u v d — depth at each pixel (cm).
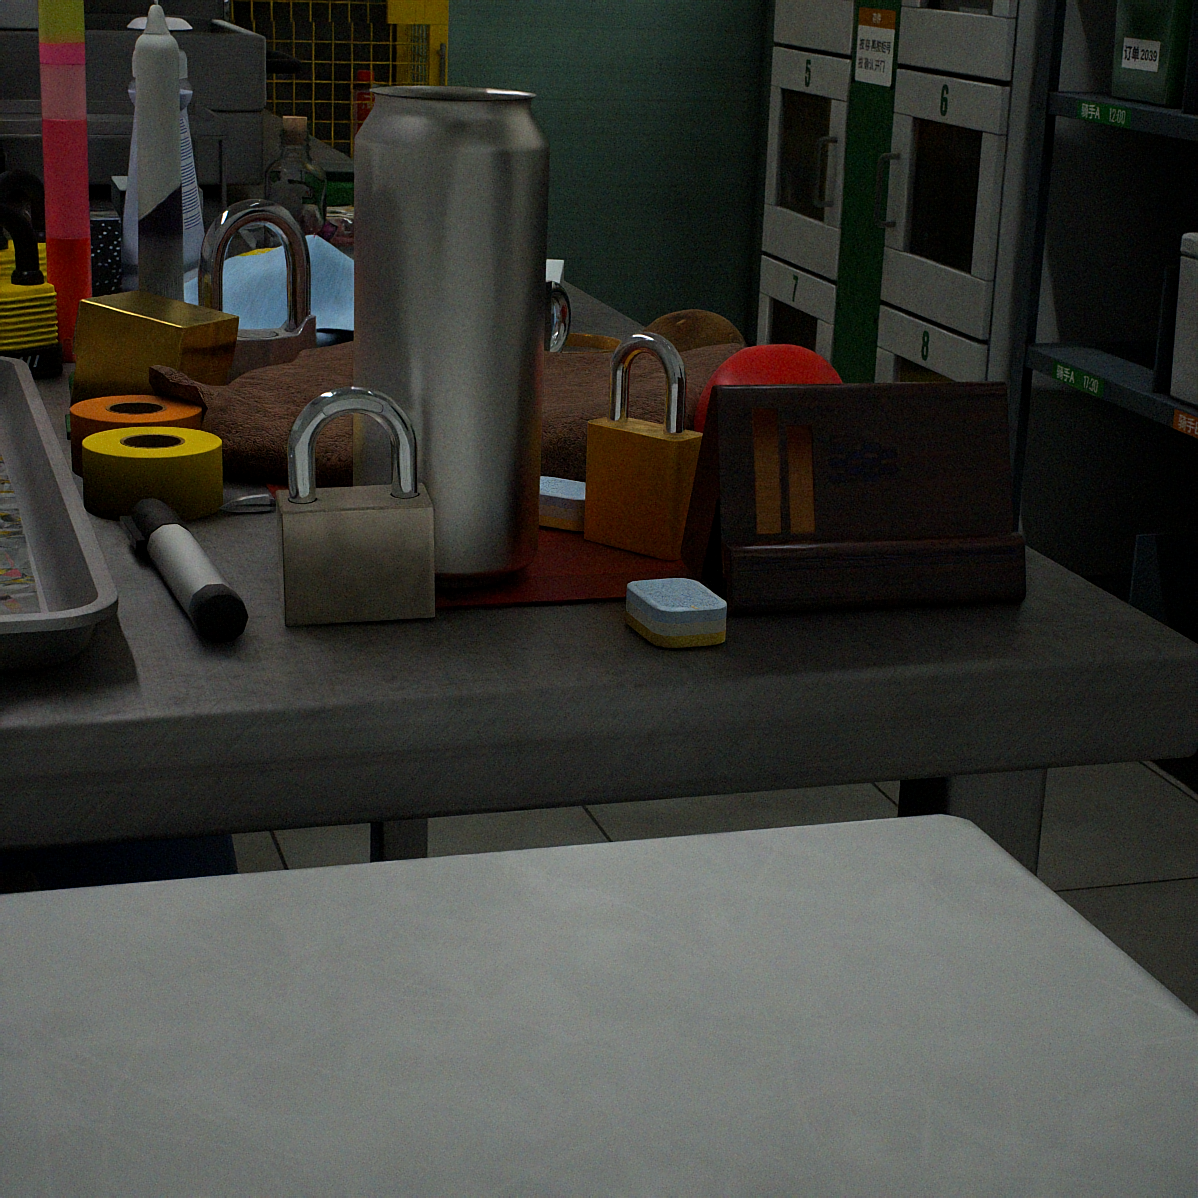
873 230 379.6
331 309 123.8
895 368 374.4
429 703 68.5
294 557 74.1
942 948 58.3
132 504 86.4
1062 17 326.5
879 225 369.6
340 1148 47.9
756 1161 47.9
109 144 177.7
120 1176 46.5
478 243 74.8
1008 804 79.1
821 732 72.7
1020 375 337.9
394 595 75.3
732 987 55.7
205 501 87.7
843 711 72.7
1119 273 347.5
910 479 80.0
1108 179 342.4
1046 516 355.9
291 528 73.7
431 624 75.6
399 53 516.2
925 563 79.1
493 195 74.5
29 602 75.8
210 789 67.2
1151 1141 49.3
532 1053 52.1
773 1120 49.6
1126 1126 49.9
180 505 86.9
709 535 79.4
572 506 86.5
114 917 58.3
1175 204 346.9
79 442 92.7
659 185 548.2
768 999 55.2
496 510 77.8
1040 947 58.6
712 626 74.1
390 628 75.0
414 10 474.8
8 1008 53.3
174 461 86.3
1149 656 75.6
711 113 546.8
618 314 136.1
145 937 57.3
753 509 78.4
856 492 79.4
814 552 78.0
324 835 277.2
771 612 78.0
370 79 477.0
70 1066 50.8
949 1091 51.1
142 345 99.0
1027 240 333.6
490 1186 46.6
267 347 108.0
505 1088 50.5
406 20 475.0
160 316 99.4
